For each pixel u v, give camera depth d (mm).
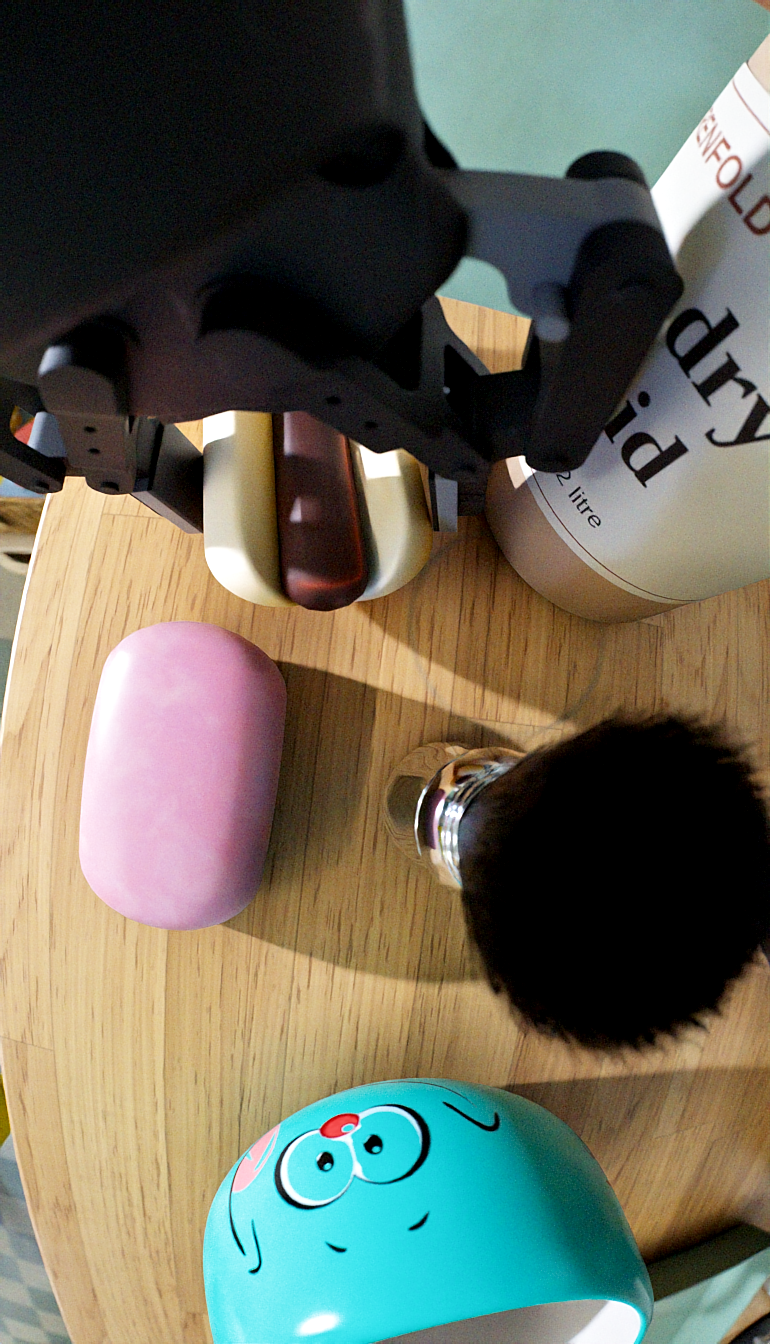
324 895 168
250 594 133
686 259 64
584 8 181
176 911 132
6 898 152
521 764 85
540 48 236
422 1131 107
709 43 172
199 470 147
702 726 66
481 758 120
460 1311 59
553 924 59
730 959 55
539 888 59
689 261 64
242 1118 157
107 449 89
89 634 163
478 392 99
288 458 135
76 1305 132
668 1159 178
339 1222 83
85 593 163
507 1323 98
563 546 147
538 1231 77
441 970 171
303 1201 91
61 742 159
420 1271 68
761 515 89
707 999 60
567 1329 84
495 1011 172
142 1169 149
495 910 61
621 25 188
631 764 63
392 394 76
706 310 66
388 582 135
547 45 231
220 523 127
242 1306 69
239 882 136
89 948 155
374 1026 166
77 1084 149
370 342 68
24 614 160
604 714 186
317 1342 56
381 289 57
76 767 159
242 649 141
